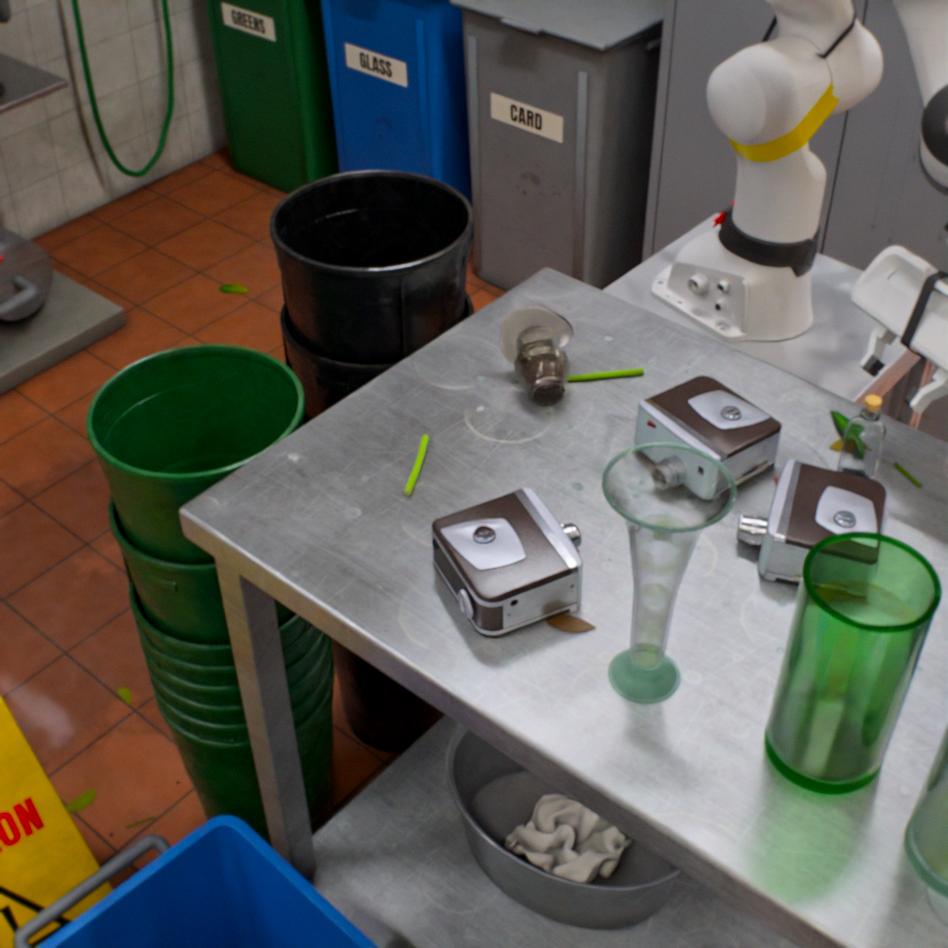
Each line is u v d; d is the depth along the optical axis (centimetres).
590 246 290.0
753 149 149.2
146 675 220.6
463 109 304.6
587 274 295.2
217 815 181.8
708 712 107.1
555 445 133.9
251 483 128.8
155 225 339.5
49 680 219.2
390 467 130.9
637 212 299.3
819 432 136.1
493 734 107.6
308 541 122.5
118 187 350.0
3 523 249.6
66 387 284.0
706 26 243.6
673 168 266.6
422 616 115.2
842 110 152.9
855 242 247.0
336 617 115.5
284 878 146.7
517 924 163.6
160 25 336.7
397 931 162.6
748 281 162.7
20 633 227.5
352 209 166.4
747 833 98.0
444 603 116.5
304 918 148.0
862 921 92.0
